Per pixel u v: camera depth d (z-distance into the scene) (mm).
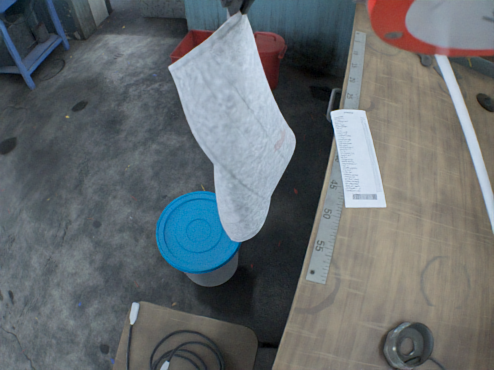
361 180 491
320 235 446
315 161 1511
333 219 458
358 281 412
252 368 617
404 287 404
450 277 405
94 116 1701
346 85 601
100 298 1191
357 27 717
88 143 1601
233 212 593
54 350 1061
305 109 1679
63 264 1261
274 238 1323
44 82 1916
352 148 521
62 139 1626
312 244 441
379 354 360
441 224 449
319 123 1629
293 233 1333
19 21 1679
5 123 1735
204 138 440
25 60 1856
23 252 1282
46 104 1790
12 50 1570
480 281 397
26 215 1384
